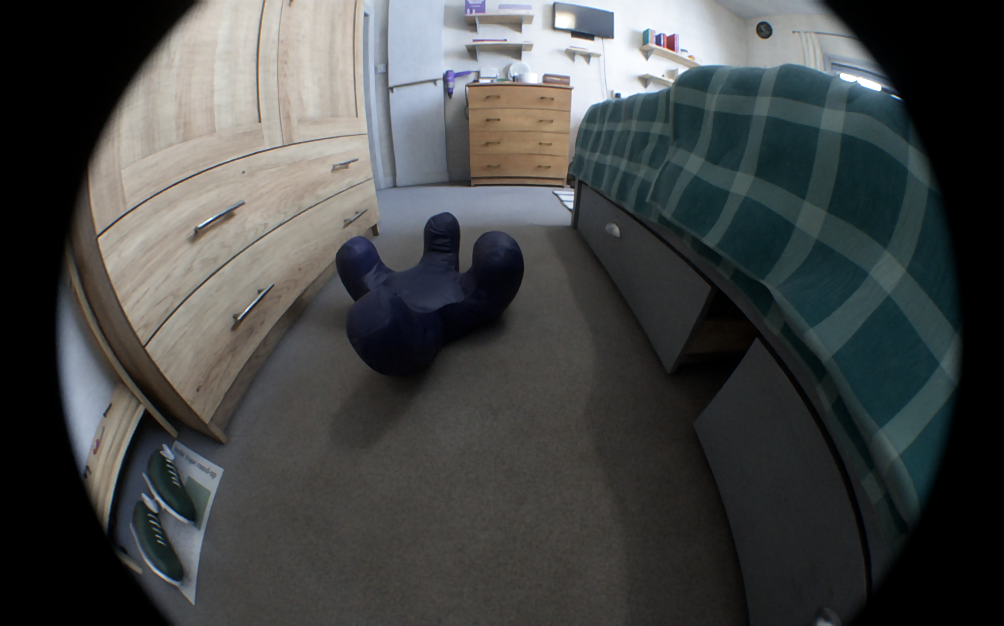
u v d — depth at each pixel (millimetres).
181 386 228
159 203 142
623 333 615
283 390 456
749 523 208
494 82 1443
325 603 177
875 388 60
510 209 1432
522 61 1605
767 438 222
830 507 95
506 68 1652
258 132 334
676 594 199
